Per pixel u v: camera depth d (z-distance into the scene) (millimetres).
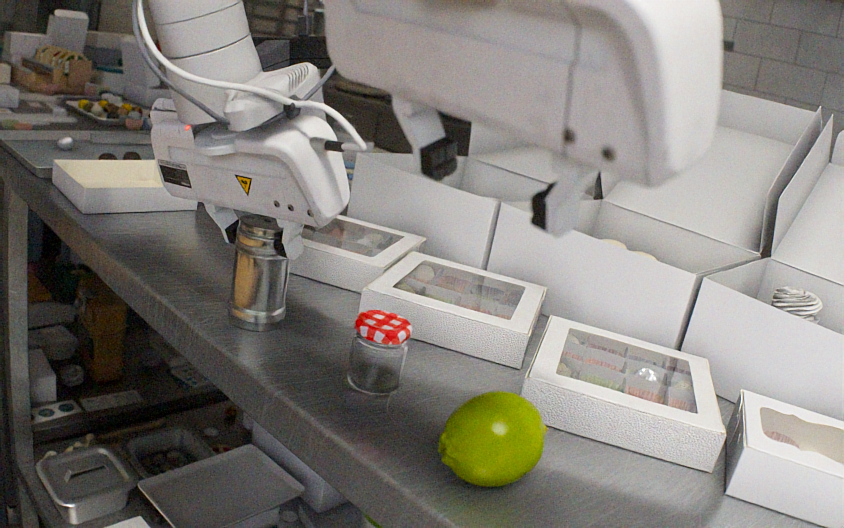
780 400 591
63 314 1885
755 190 920
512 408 414
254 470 1317
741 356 616
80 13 2337
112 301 1593
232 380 537
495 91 267
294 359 554
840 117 2504
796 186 814
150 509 1231
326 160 495
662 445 496
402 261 751
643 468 484
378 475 426
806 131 845
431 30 279
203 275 692
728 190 936
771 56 2677
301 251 574
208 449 1365
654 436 497
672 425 490
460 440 407
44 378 1459
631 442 504
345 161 1342
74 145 1156
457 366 602
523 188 1082
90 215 805
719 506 446
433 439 476
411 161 1060
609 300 714
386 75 316
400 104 331
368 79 329
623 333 706
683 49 205
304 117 508
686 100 213
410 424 490
